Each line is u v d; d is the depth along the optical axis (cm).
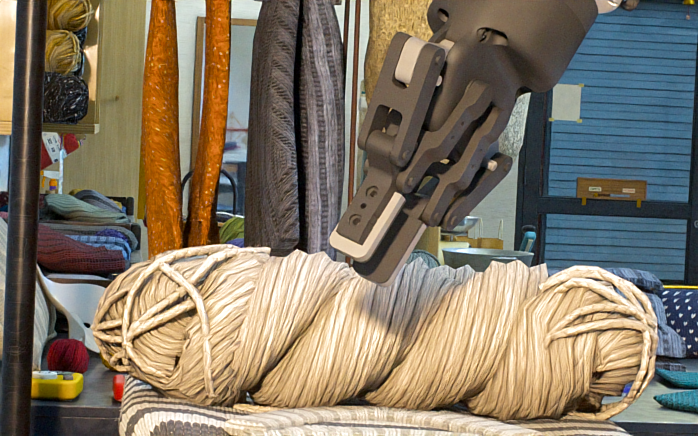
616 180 967.4
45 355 227.5
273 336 101.8
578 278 103.9
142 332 102.4
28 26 156.9
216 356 101.2
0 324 211.1
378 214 86.9
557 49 88.8
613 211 968.3
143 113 158.3
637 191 969.5
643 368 104.3
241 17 938.0
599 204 967.2
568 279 104.2
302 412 99.8
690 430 197.1
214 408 102.1
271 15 154.8
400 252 89.7
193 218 163.5
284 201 145.1
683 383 224.9
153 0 157.7
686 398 209.0
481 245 705.0
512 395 104.3
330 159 156.4
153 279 103.9
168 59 153.0
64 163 808.2
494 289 104.5
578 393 104.8
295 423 97.9
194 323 101.5
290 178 145.2
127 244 341.4
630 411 203.5
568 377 103.4
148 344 102.9
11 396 158.3
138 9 809.0
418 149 87.3
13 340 158.1
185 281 102.1
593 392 106.5
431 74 84.9
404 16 156.3
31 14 156.9
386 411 101.8
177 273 102.8
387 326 103.2
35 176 158.0
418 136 87.7
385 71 85.7
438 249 641.0
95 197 457.8
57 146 594.4
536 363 103.3
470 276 106.0
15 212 157.7
